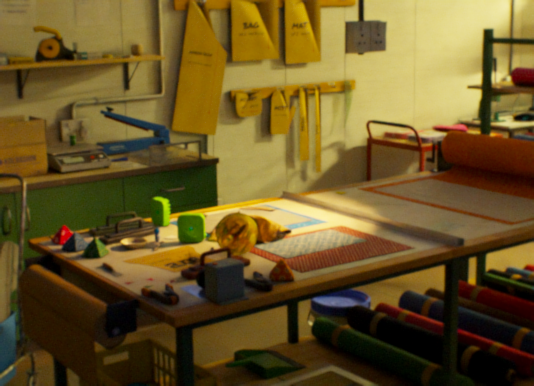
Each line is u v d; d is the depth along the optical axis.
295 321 4.219
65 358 2.991
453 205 3.922
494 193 4.140
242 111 5.968
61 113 5.280
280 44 6.098
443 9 6.919
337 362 4.010
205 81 5.771
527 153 4.164
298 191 6.380
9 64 4.887
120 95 5.479
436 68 6.972
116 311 2.763
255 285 2.853
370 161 6.646
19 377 4.486
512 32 7.387
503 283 4.828
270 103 6.125
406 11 6.704
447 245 3.312
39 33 5.131
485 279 4.926
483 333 4.140
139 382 3.736
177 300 2.732
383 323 4.198
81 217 4.786
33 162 4.732
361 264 3.100
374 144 6.725
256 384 3.693
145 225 3.558
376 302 5.478
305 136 6.302
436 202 3.984
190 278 2.959
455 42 7.047
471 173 4.527
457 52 7.077
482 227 3.555
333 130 6.478
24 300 3.228
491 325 4.124
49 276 3.124
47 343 3.105
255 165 6.133
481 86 4.767
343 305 4.712
